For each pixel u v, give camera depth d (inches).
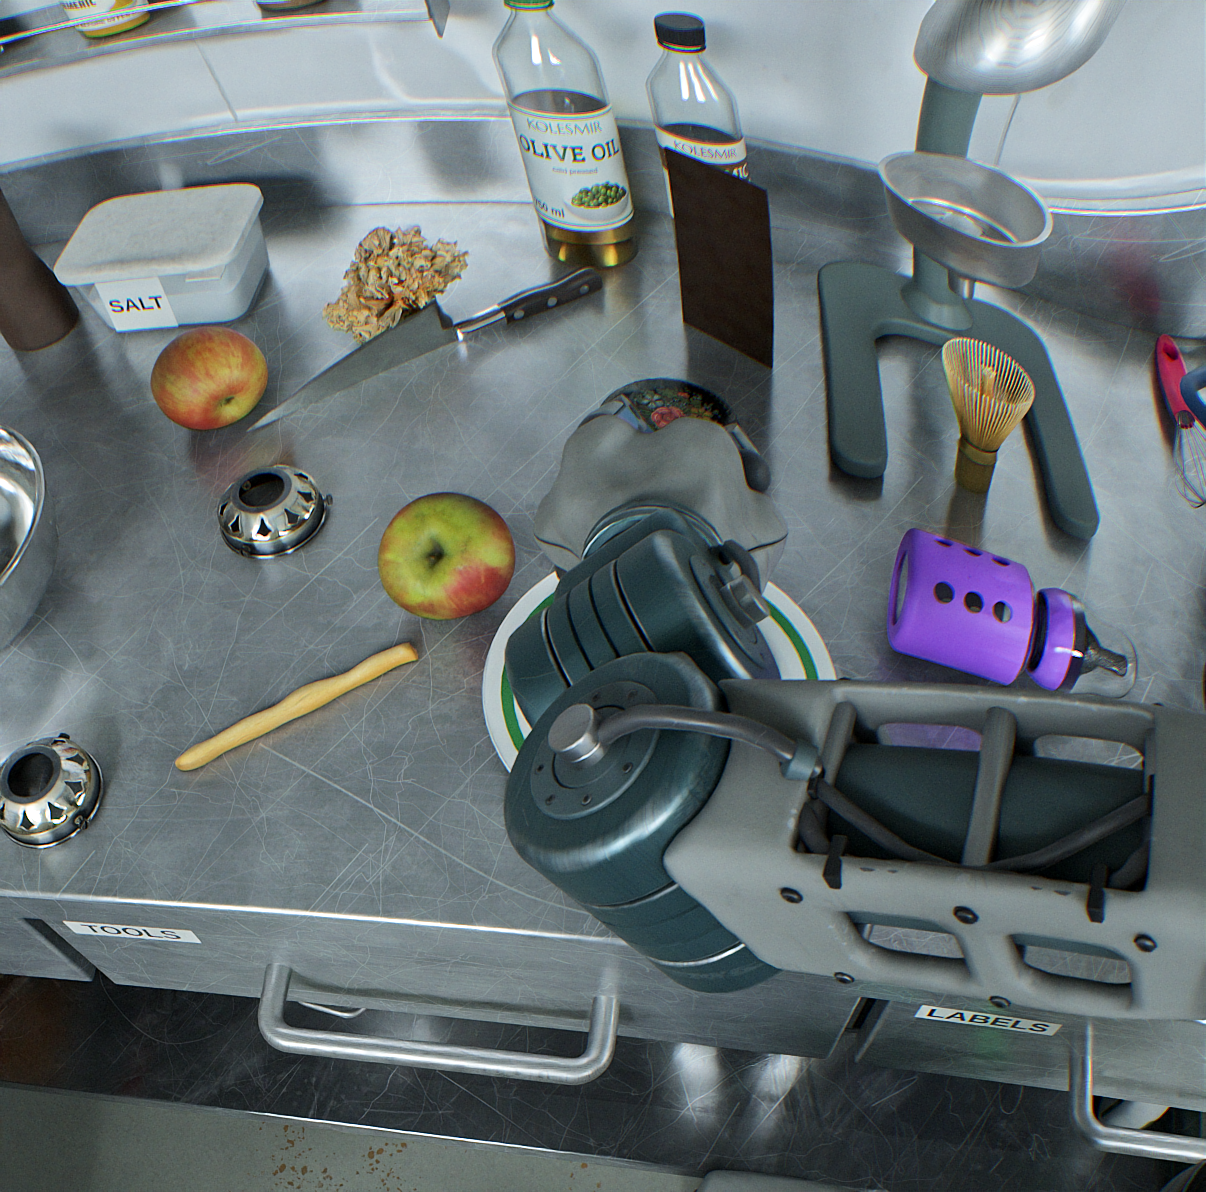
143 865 26.89
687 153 22.94
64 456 31.11
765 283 23.30
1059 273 23.17
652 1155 48.57
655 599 13.47
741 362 26.48
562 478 18.28
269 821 26.35
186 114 28.81
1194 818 8.03
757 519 17.83
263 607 27.91
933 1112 45.82
